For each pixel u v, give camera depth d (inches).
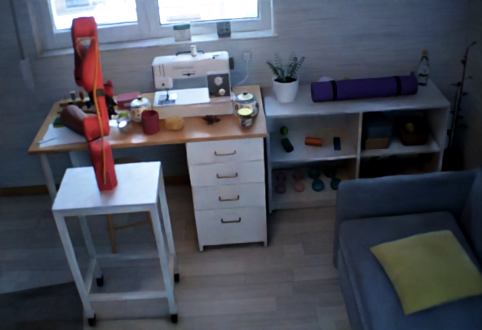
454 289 76.59
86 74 83.08
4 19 115.20
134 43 121.22
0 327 100.70
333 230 121.53
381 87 116.24
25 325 101.20
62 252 119.93
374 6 117.64
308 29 120.21
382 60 124.78
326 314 100.64
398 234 92.81
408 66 125.77
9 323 101.64
